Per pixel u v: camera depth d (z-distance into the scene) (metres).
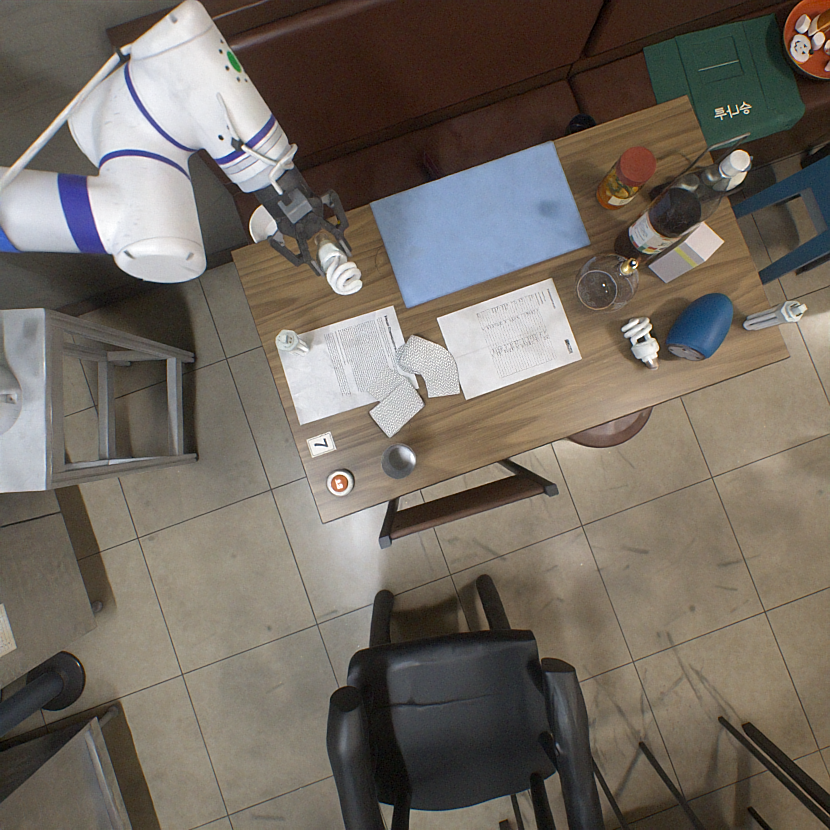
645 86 1.205
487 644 1.152
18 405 0.940
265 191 0.531
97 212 0.430
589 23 1.012
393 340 0.894
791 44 1.183
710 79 1.206
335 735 0.917
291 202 0.516
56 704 1.537
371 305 0.899
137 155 0.447
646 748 1.516
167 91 0.426
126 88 0.433
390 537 0.748
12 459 0.942
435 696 1.139
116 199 0.437
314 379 0.890
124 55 0.435
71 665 1.545
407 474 0.771
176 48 0.396
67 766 1.308
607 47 1.113
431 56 0.943
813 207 1.257
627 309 0.899
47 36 0.723
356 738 0.916
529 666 1.123
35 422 0.946
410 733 1.133
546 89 1.204
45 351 0.957
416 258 0.903
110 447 1.472
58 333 0.996
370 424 0.886
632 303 0.900
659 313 0.899
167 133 0.460
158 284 1.605
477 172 0.911
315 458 0.882
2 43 0.710
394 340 0.894
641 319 0.866
